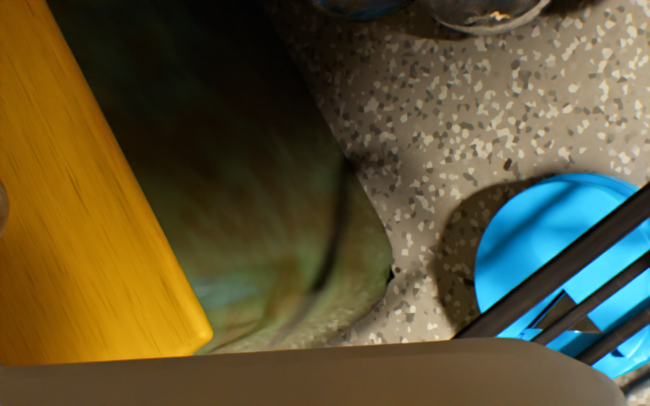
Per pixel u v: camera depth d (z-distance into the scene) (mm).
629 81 444
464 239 479
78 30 415
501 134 469
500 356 148
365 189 499
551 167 460
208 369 151
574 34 453
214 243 407
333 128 506
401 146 491
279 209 446
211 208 416
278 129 475
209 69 462
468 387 143
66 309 401
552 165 460
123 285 389
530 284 328
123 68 423
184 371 151
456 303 482
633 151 444
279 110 484
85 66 408
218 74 465
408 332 493
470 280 478
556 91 458
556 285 326
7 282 414
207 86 455
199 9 481
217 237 410
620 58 445
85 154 394
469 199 477
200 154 428
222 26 487
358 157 500
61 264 401
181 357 156
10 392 149
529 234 442
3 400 148
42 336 407
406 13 487
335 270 459
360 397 143
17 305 412
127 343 389
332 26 504
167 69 442
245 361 152
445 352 150
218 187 426
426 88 484
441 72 481
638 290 424
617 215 315
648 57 440
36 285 407
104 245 392
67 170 398
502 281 448
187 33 465
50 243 403
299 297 440
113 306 391
